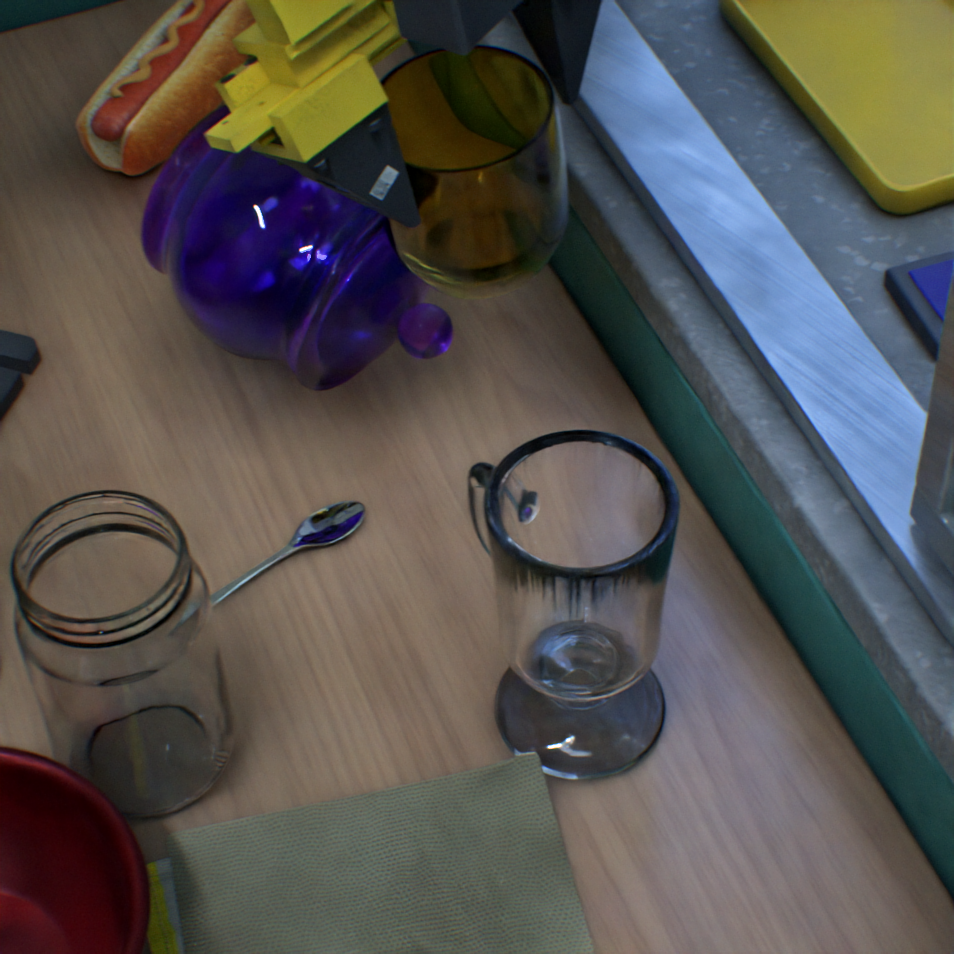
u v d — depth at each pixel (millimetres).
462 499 1032
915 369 968
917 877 888
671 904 884
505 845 902
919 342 979
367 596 995
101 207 1179
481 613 986
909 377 965
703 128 1064
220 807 922
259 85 818
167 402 1080
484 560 1007
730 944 871
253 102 811
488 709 951
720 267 998
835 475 923
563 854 899
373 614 988
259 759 937
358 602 993
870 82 1098
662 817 912
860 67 1107
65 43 1278
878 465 915
